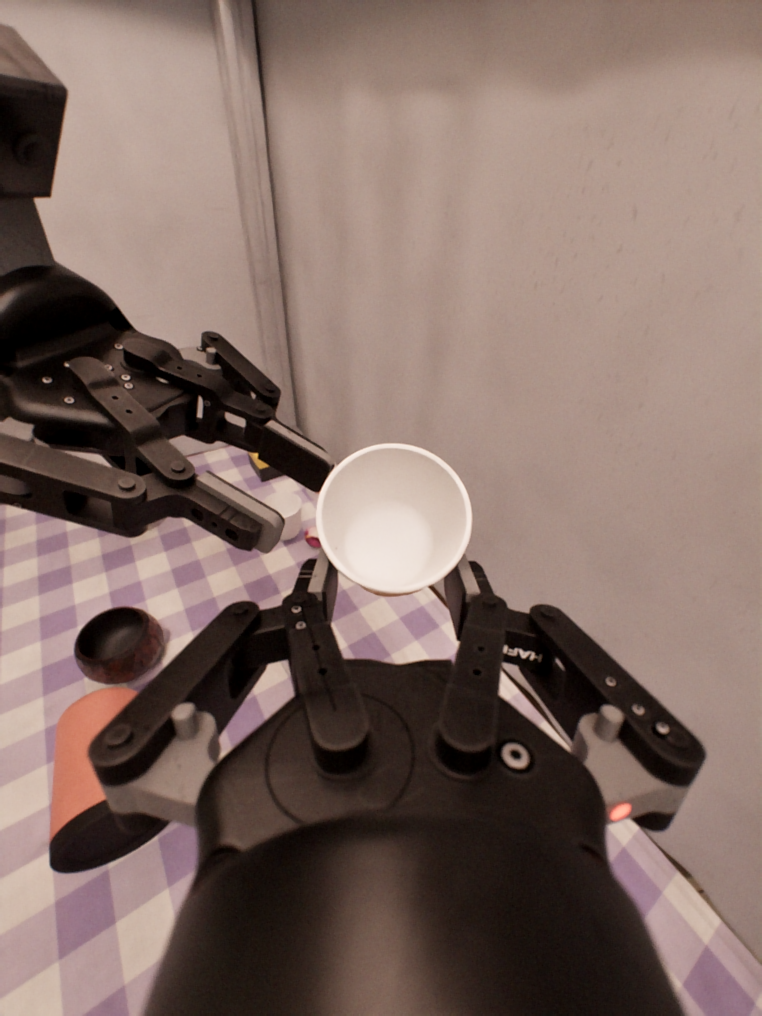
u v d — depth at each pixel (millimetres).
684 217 209
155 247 580
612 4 203
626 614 329
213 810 74
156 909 328
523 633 129
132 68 467
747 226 191
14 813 367
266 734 88
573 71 229
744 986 314
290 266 620
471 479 438
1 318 144
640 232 227
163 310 633
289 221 572
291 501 651
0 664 469
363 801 76
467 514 157
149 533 640
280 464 202
